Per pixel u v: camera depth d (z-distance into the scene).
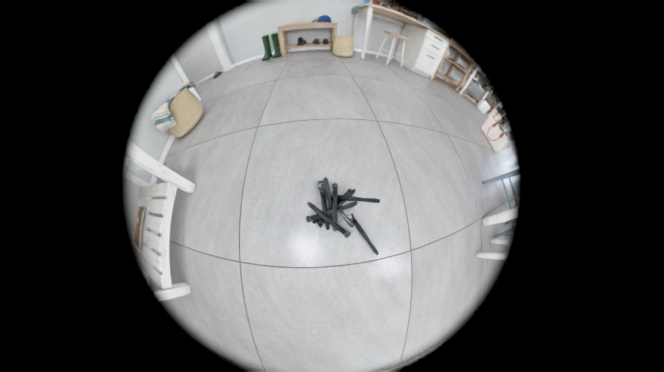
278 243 0.376
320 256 0.362
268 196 0.432
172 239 0.343
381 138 0.525
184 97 0.422
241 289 0.307
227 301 0.279
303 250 0.369
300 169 0.468
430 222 0.385
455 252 0.325
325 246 0.374
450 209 0.398
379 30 0.837
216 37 0.575
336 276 0.337
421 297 0.277
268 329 0.250
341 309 0.292
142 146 0.302
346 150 0.497
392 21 0.619
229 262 0.341
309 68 0.854
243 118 0.598
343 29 0.910
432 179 0.452
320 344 0.230
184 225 0.377
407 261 0.341
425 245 0.356
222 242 0.366
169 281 0.184
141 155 0.147
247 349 0.188
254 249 0.365
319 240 0.380
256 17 0.579
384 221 0.397
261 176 0.460
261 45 1.026
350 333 0.249
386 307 0.282
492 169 0.493
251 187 0.444
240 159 0.492
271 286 0.321
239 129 0.564
